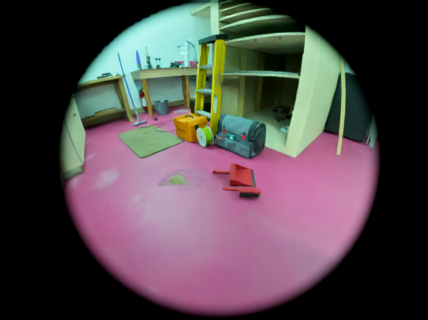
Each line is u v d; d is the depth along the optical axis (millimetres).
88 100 2306
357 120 1581
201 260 624
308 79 1023
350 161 1308
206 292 508
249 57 2039
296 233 723
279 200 928
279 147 1467
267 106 2936
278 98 2960
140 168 1259
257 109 2617
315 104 1208
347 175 1122
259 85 2393
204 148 1572
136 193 993
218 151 1510
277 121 2085
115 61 2343
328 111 1800
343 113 1236
